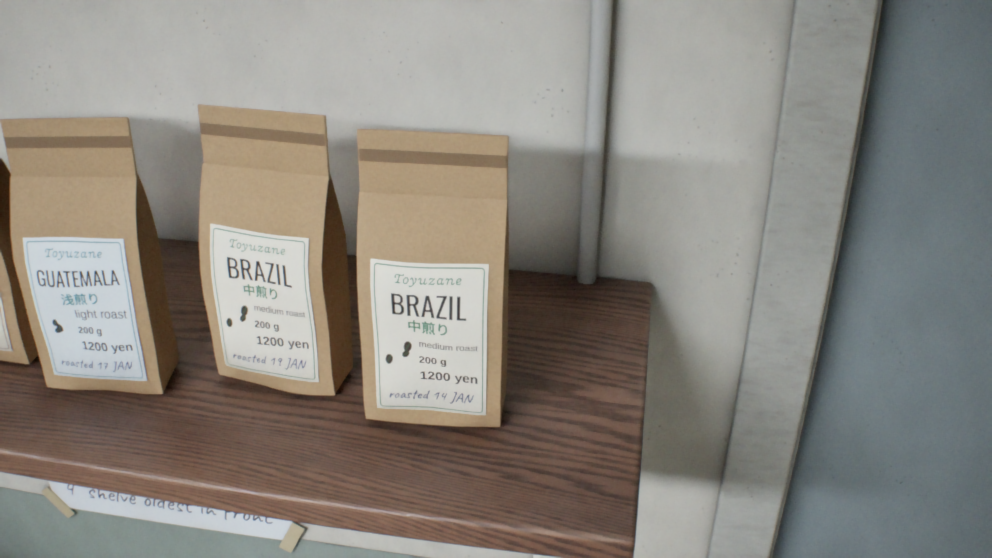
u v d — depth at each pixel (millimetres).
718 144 779
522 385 713
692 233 820
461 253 608
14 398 687
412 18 770
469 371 640
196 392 700
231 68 815
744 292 838
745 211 803
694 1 727
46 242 636
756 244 815
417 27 773
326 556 1078
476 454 647
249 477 623
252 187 642
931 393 890
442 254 609
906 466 934
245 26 795
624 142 792
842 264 843
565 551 592
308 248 639
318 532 1063
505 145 587
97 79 840
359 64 796
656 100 770
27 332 715
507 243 635
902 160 789
